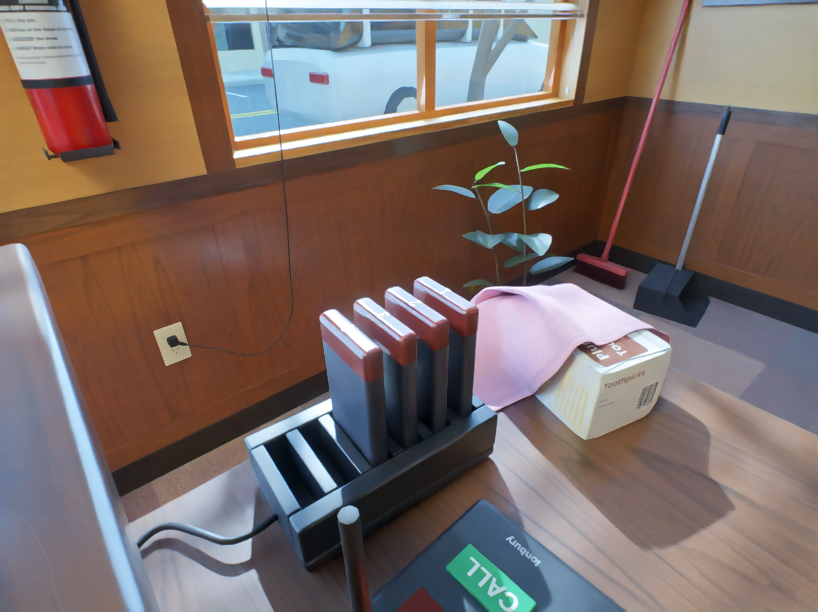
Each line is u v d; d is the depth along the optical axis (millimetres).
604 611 209
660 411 357
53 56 809
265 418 1590
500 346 388
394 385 263
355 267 1592
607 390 309
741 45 1864
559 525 277
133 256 1130
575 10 1873
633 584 248
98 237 1065
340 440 284
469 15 1489
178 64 1036
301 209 1373
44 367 122
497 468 314
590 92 2067
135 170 1062
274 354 1516
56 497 88
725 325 2066
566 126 2046
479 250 1993
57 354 128
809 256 1931
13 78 875
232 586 250
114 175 1040
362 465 268
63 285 1060
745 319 2105
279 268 1403
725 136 2009
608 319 352
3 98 877
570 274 2505
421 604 212
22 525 83
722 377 1766
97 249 1073
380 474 262
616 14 1969
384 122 1540
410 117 1599
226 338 1380
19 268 173
